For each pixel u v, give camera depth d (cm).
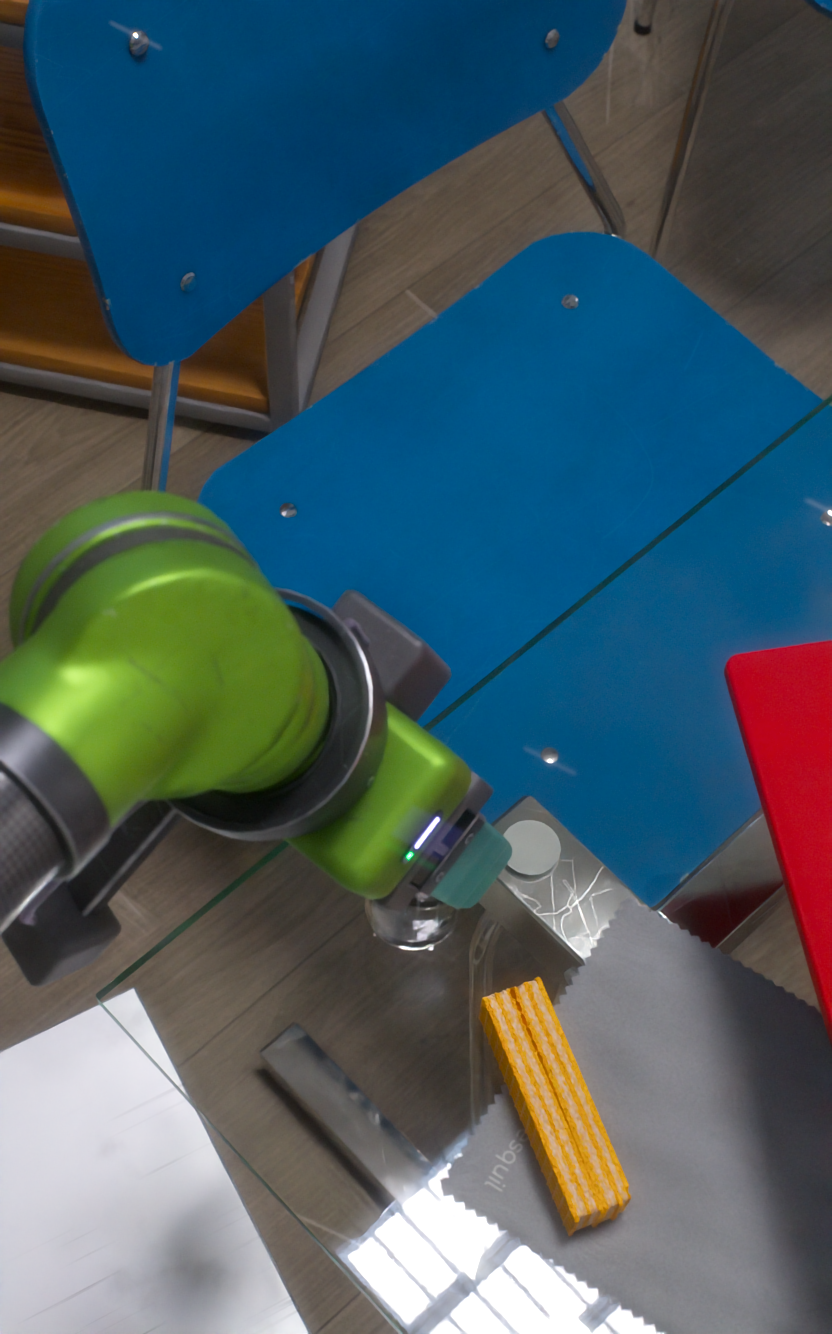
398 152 112.1
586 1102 70.6
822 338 184.9
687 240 189.5
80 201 94.6
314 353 178.0
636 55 200.3
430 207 189.8
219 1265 89.4
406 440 122.6
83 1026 94.2
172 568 41.2
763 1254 70.9
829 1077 74.1
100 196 95.6
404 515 120.0
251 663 43.1
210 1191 90.9
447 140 114.3
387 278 185.6
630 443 123.5
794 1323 69.9
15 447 174.8
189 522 43.4
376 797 52.5
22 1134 91.7
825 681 69.5
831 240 190.4
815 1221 71.6
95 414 176.8
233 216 104.8
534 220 189.7
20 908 40.9
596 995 75.1
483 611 117.4
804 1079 74.0
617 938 76.2
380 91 107.9
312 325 179.4
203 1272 89.2
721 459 123.1
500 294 127.7
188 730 43.0
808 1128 73.2
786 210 191.8
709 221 190.7
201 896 156.2
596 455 123.0
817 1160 72.6
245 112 101.1
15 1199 90.3
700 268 188.0
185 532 43.1
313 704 48.5
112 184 96.0
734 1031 74.7
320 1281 143.0
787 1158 72.6
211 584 41.5
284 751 48.4
